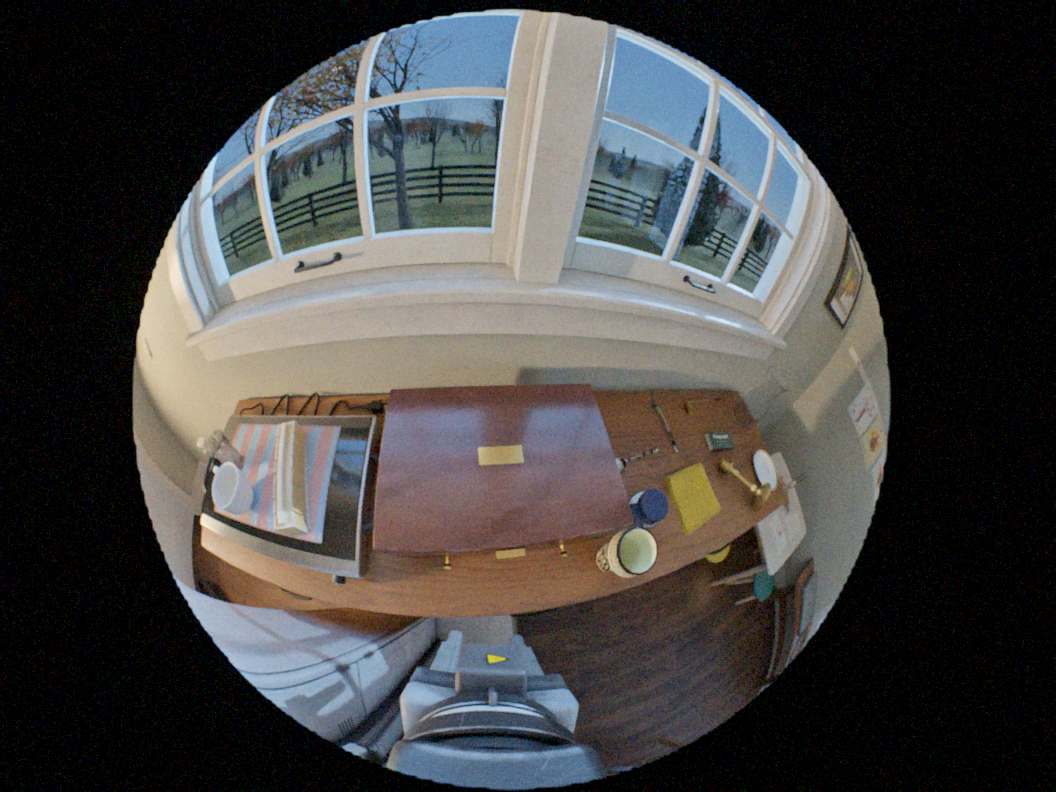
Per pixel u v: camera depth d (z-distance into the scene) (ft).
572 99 0.600
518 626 3.076
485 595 1.240
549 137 0.769
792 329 1.796
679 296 1.676
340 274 1.367
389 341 1.657
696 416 2.221
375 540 1.005
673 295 1.658
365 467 1.466
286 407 1.777
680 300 1.631
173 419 1.708
